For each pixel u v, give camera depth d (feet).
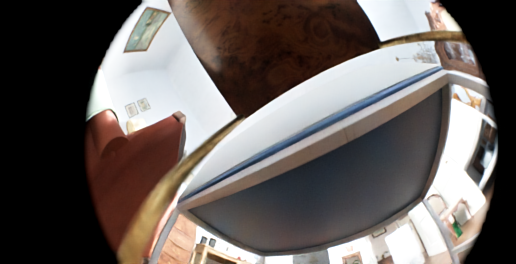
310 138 0.852
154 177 0.845
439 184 3.349
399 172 1.134
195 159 0.372
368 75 1.307
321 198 1.270
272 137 1.163
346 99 0.960
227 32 0.561
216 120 8.535
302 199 1.269
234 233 1.920
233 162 1.224
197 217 1.716
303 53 0.681
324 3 0.450
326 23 0.550
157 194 0.187
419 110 0.739
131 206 0.395
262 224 1.606
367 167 1.062
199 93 7.330
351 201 1.338
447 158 2.554
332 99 1.164
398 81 0.700
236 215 1.497
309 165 1.031
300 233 1.792
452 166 2.203
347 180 1.139
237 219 1.563
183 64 5.885
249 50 0.657
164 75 5.539
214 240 4.023
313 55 0.687
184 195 1.462
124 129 2.228
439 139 0.879
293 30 0.591
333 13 0.495
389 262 4.941
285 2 0.459
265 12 0.503
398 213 1.771
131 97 2.618
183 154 1.580
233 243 2.108
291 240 1.993
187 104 7.611
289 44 0.648
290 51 0.674
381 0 2.861
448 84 0.415
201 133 8.532
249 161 1.038
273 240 2.004
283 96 7.844
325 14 0.508
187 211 1.597
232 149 1.851
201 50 0.601
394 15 3.429
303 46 0.655
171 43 3.901
